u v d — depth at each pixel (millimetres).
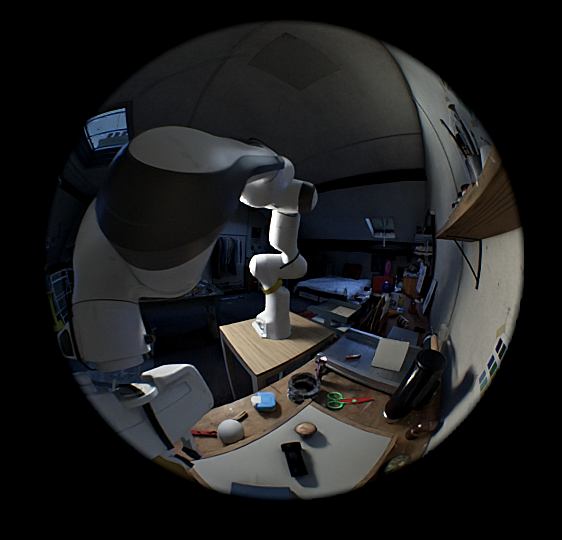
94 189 940
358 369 388
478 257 194
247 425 217
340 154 1472
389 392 265
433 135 361
